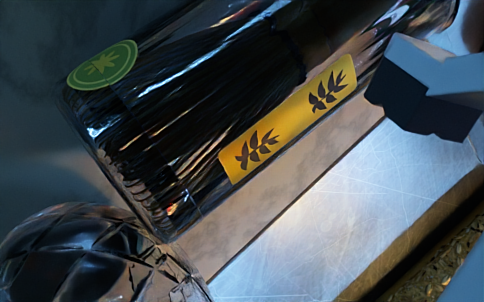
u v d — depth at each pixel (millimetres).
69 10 194
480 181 394
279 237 315
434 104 114
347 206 332
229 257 303
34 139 212
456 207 396
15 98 200
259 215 297
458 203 395
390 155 327
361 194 333
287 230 316
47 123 211
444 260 386
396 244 382
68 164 225
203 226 281
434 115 116
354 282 380
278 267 329
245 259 311
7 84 196
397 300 386
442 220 396
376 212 350
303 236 326
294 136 190
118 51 179
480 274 87
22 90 200
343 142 300
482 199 409
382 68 122
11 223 226
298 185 300
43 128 212
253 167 186
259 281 327
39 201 227
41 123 210
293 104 180
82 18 198
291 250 327
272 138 182
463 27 294
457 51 302
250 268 317
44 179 223
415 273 391
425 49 117
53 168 222
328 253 347
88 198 238
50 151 218
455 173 372
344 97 194
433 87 110
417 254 403
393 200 353
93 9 198
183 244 280
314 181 308
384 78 121
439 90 109
